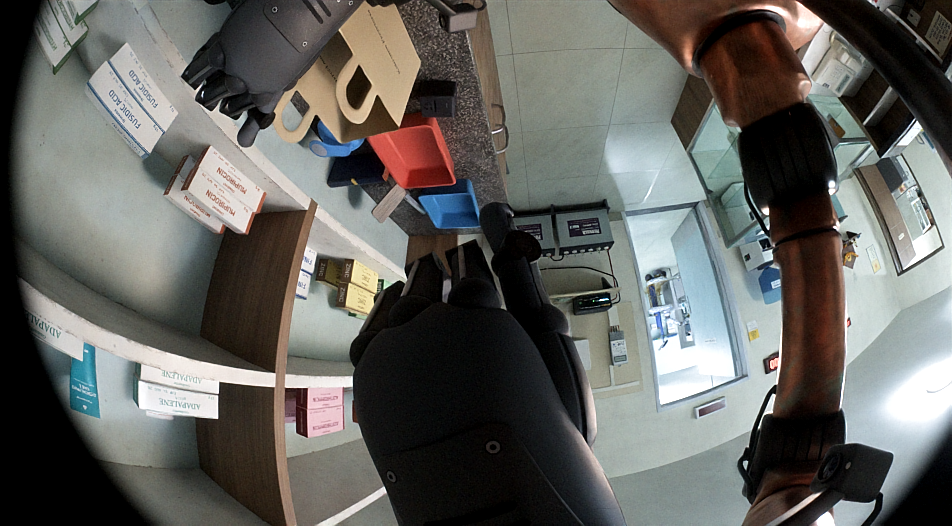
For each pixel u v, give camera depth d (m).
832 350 0.103
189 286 0.218
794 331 0.143
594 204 2.755
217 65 0.074
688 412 1.664
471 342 0.054
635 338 2.165
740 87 0.237
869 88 0.492
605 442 1.653
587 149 2.043
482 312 0.062
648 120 1.802
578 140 1.957
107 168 0.095
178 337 0.136
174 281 0.192
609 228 2.513
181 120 0.160
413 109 0.573
